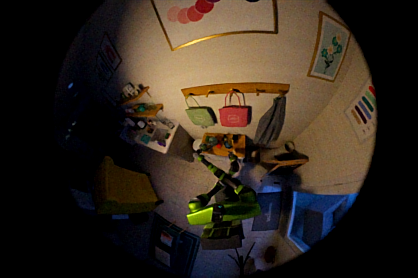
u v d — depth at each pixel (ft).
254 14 0.672
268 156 4.622
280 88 1.650
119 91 2.942
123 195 1.842
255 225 2.163
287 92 1.714
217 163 5.201
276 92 1.771
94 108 8.533
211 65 1.685
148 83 2.350
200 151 3.029
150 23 0.864
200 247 1.517
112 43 0.950
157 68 1.865
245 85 1.866
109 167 2.234
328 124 1.345
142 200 2.562
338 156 0.750
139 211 2.327
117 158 7.063
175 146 3.901
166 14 0.753
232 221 1.055
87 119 6.825
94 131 8.497
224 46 1.300
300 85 1.423
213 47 1.350
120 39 0.960
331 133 1.186
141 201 2.447
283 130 3.047
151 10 0.618
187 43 1.279
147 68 1.865
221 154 3.582
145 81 2.286
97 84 2.608
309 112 1.910
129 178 3.096
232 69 1.673
